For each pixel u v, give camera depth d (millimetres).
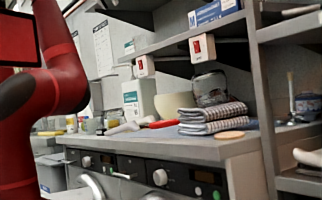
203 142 857
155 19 2069
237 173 803
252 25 826
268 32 792
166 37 1991
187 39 1212
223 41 1217
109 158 1362
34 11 1108
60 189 1844
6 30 976
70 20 3257
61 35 1081
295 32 736
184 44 1314
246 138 838
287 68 1343
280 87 1377
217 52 1401
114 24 2521
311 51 1257
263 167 850
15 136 897
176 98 1582
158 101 1631
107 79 2710
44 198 1006
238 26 1095
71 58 1072
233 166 798
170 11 1936
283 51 1351
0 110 867
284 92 1364
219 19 1059
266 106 820
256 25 822
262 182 844
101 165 1438
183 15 1843
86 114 2444
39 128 4612
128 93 1898
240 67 1464
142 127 1571
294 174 812
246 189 814
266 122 818
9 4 5791
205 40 1126
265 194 846
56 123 3937
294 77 1322
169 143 937
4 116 871
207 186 877
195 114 978
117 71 2553
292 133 918
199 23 1172
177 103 1582
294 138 920
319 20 691
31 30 1051
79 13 3056
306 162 782
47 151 2320
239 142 814
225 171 818
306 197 925
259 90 826
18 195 909
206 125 935
